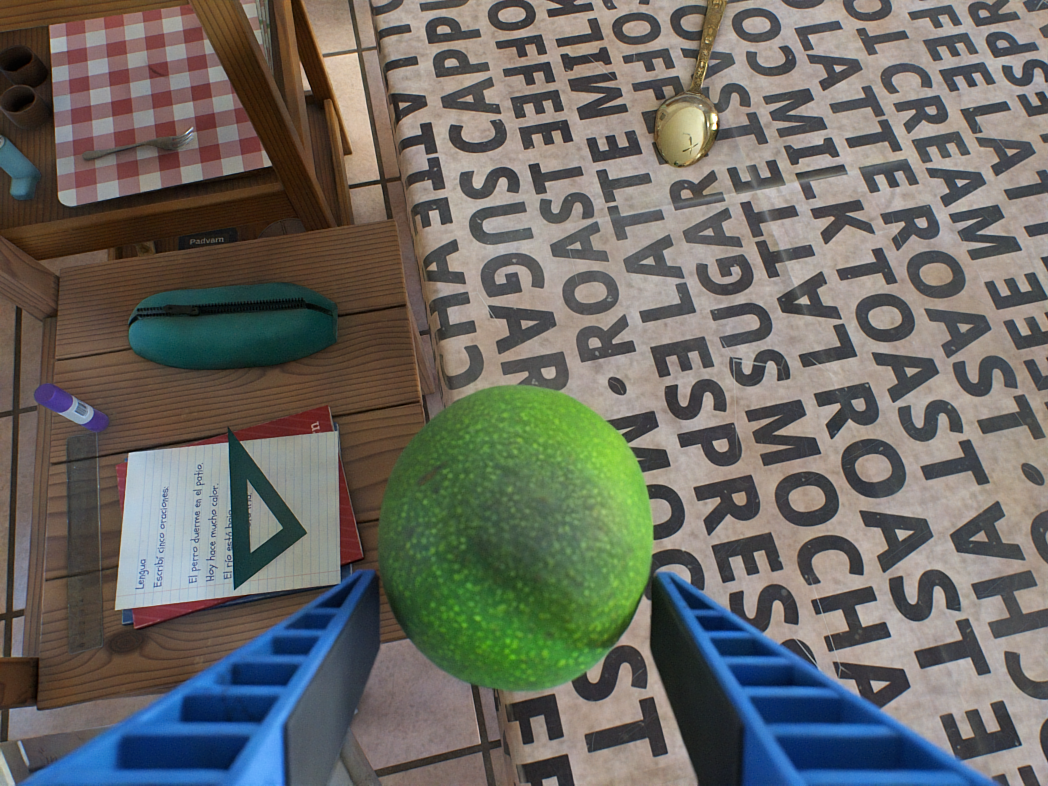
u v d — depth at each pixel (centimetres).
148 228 83.9
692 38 49.0
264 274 79.2
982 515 37.5
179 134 86.3
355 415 73.5
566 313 41.4
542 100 47.0
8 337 125.5
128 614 65.7
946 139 46.1
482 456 13.8
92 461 71.6
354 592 14.3
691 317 41.4
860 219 43.9
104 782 8.2
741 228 43.6
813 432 39.0
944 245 43.3
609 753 33.2
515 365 40.1
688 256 42.9
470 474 13.6
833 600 35.9
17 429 119.8
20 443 118.8
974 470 38.3
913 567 36.5
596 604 13.3
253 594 66.4
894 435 39.0
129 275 79.1
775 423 39.2
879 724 9.6
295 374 75.0
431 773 102.0
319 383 74.7
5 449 118.4
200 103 88.0
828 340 41.0
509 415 14.8
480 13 49.6
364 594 14.5
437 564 13.1
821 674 10.9
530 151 45.5
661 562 36.5
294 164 78.5
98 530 69.2
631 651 34.9
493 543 12.9
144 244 113.9
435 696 105.5
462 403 16.0
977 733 33.8
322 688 11.2
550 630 13.0
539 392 16.4
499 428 14.4
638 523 14.7
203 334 72.0
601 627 13.6
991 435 39.0
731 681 10.7
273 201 84.3
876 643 35.2
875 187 44.7
